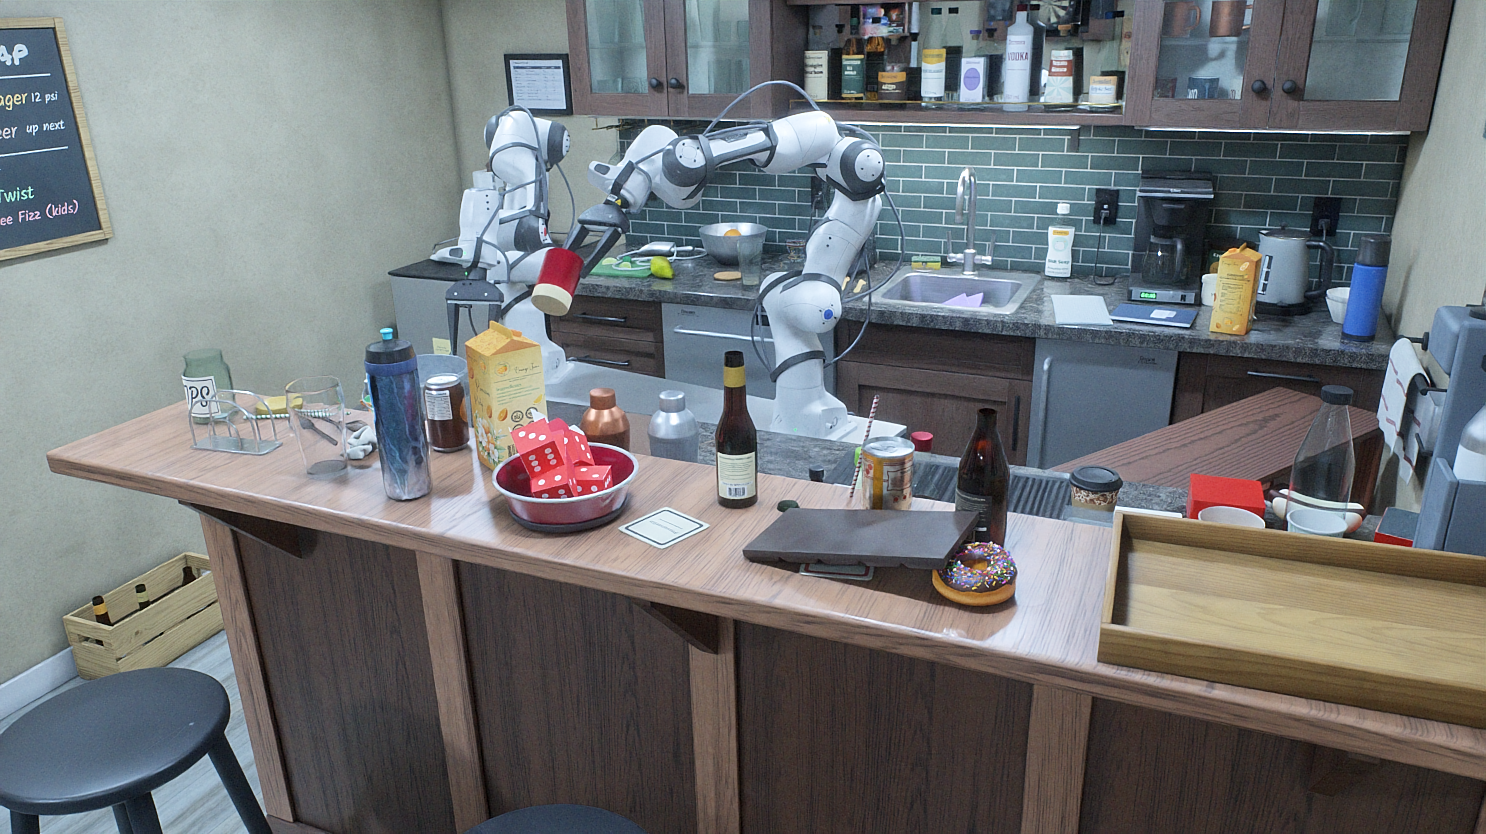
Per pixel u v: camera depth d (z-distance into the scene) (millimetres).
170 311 3234
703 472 1691
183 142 3203
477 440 1736
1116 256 3447
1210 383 2919
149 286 3160
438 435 1773
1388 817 1355
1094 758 1496
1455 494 1340
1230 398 2911
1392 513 1715
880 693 1605
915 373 3247
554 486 1462
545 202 2534
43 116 2807
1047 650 1207
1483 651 1171
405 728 2086
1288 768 1386
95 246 2992
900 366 3268
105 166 2990
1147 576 1338
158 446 1845
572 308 3682
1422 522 1431
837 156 2338
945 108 3417
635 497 1610
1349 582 1314
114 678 1742
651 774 1857
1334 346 2734
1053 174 3440
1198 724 1416
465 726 1994
